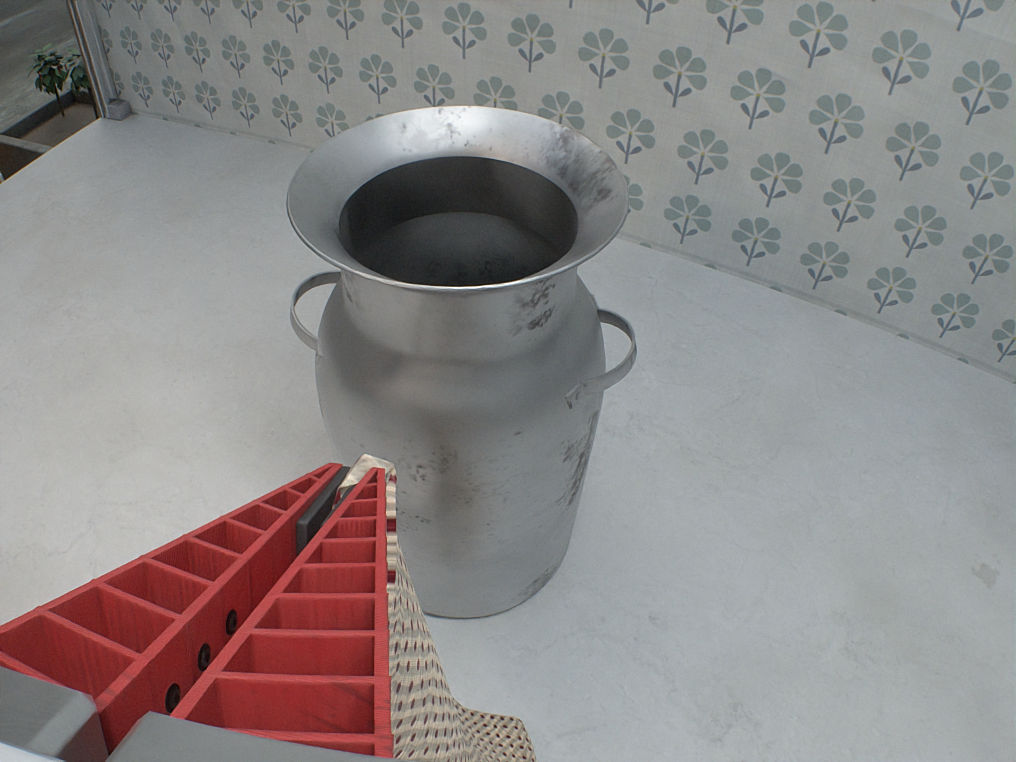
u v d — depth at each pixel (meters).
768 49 0.543
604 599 0.476
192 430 0.569
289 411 0.586
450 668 0.440
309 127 0.858
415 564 0.402
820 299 0.695
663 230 0.732
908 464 0.558
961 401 0.612
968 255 0.572
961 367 0.645
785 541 0.508
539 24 0.627
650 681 0.434
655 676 0.437
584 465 0.391
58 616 0.067
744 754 0.397
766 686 0.429
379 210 0.346
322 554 0.102
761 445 0.572
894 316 0.661
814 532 0.513
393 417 0.310
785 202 0.640
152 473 0.536
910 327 0.659
